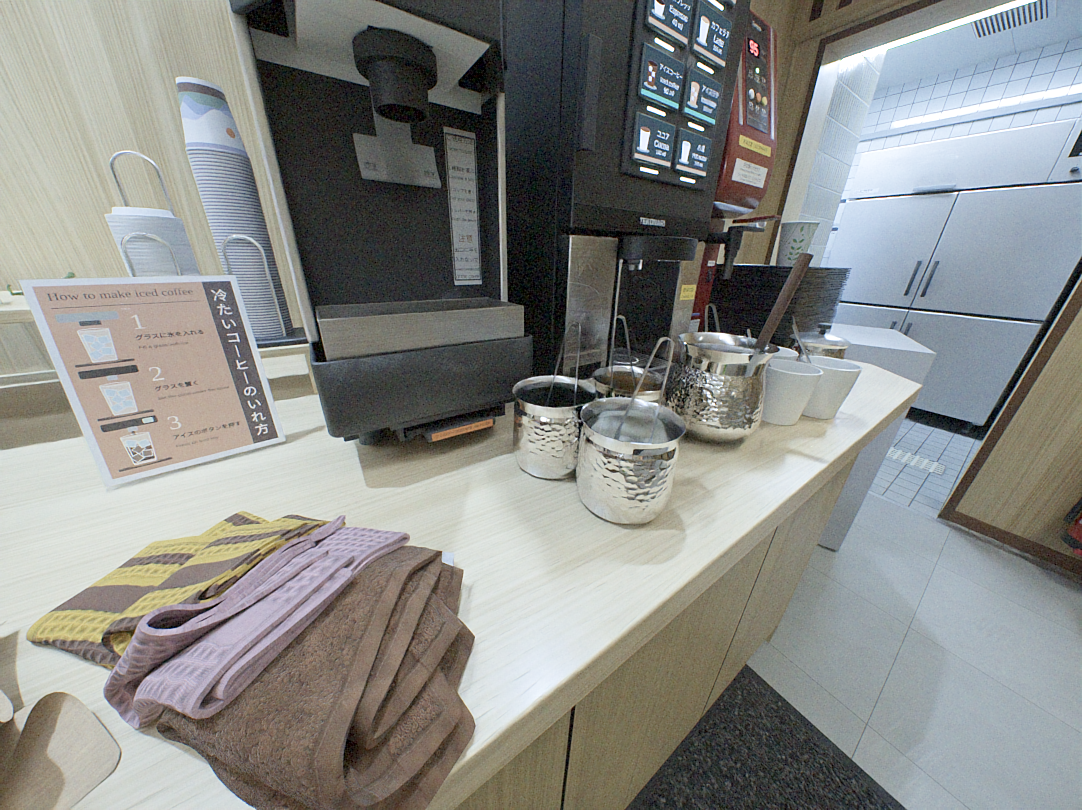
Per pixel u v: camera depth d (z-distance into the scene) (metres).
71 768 0.172
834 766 0.765
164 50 0.640
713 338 0.557
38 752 0.176
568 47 0.428
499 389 0.464
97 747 0.180
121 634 0.218
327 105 0.364
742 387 0.456
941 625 1.079
